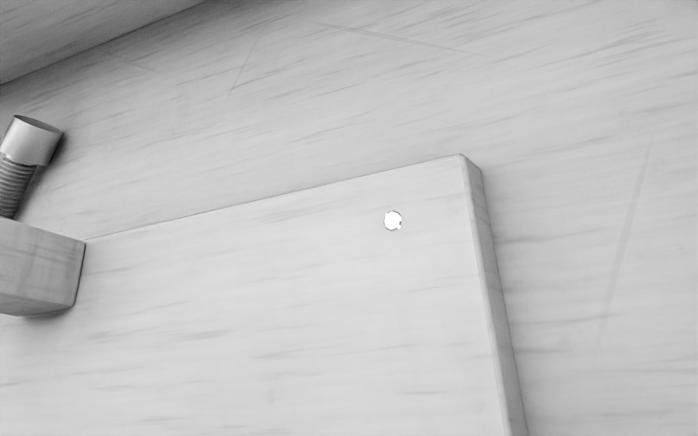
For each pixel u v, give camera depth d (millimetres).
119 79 386
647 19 233
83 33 403
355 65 294
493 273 209
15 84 449
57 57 427
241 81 329
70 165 369
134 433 239
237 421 220
